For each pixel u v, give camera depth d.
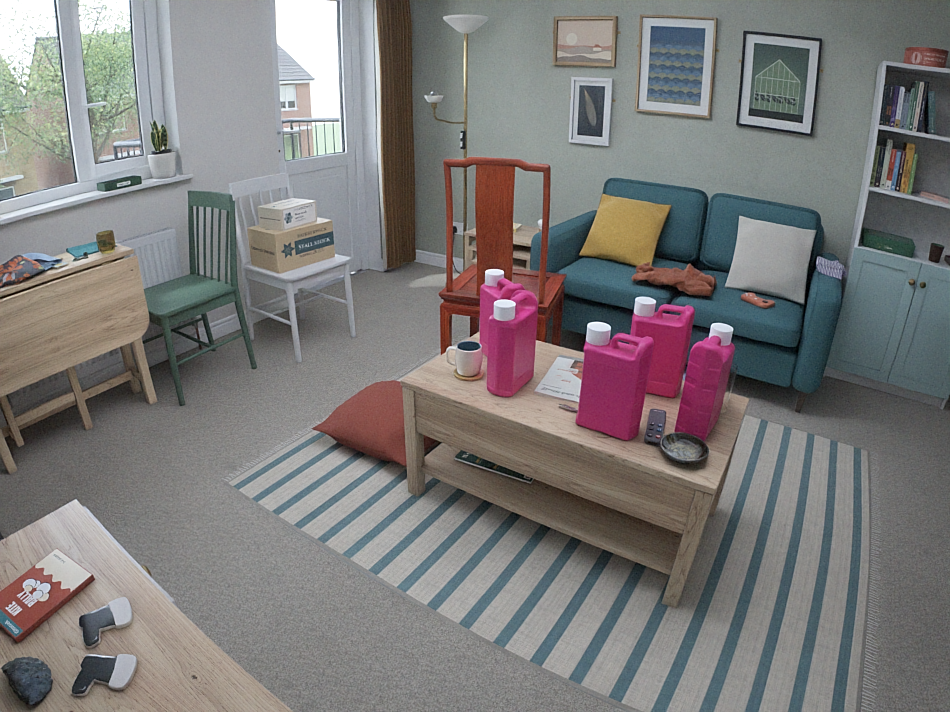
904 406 2.400
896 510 1.739
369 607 1.486
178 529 1.725
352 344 3.043
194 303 2.371
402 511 1.852
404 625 1.434
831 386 2.605
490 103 3.591
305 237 2.771
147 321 2.260
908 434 2.177
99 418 2.314
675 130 2.997
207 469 2.027
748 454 2.112
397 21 3.476
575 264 2.893
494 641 1.385
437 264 4.318
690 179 3.053
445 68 3.676
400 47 3.571
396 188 3.923
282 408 2.439
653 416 1.526
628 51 2.970
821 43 2.345
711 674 1.249
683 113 2.907
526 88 3.411
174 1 2.328
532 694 1.239
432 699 1.228
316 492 1.930
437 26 3.583
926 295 2.246
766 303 2.372
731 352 1.405
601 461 1.439
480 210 2.225
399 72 3.649
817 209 2.699
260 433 2.258
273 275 2.705
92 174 2.443
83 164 2.330
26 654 0.739
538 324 2.342
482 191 2.188
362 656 1.337
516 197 3.744
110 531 1.684
